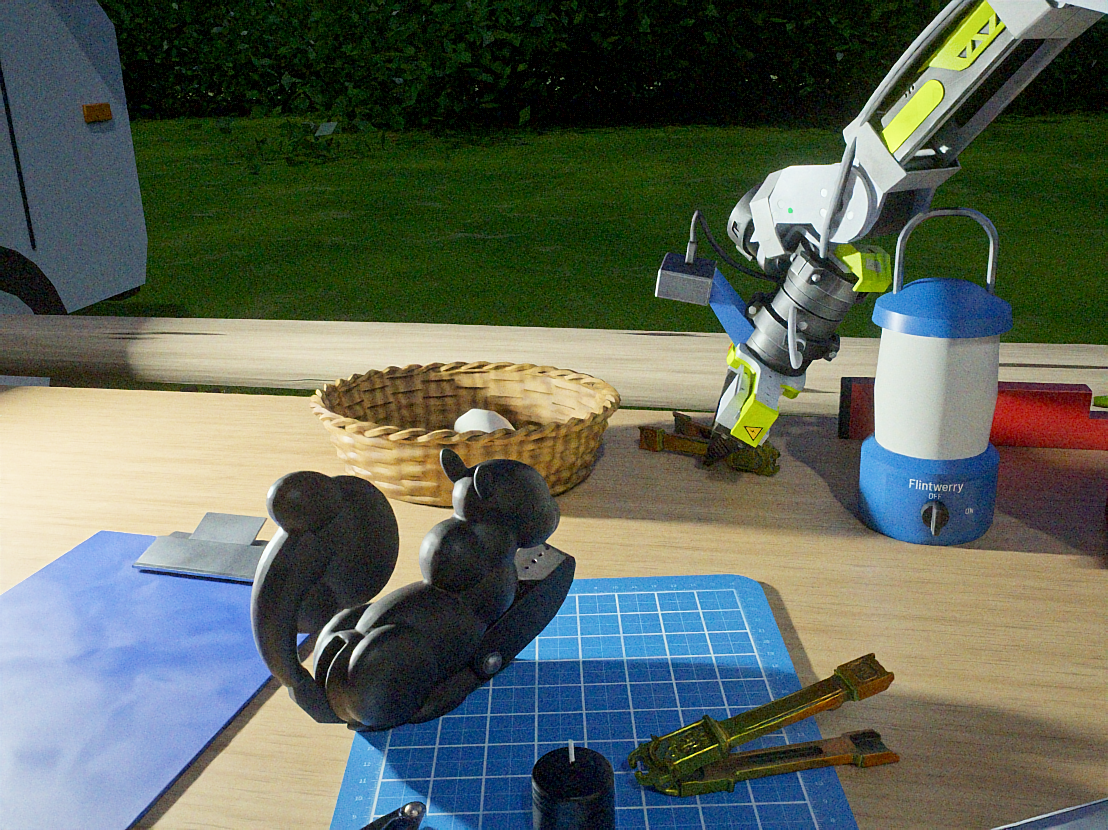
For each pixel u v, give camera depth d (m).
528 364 0.947
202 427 1.029
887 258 0.798
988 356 0.712
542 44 12.896
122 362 1.315
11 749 0.555
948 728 0.551
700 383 1.155
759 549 0.748
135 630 0.665
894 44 11.411
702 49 12.919
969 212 0.708
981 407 0.720
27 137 2.807
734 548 0.751
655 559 0.739
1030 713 0.561
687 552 0.748
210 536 0.762
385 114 11.578
